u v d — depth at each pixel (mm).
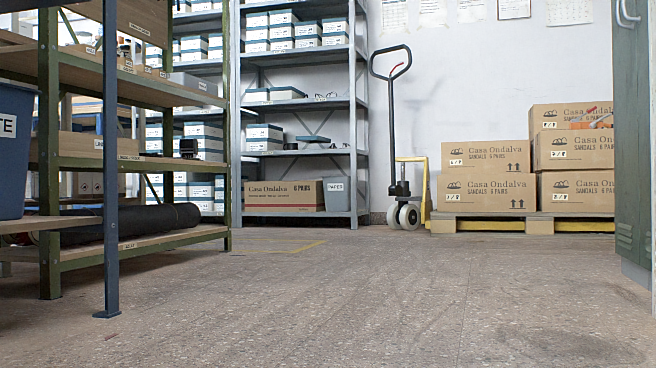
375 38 4023
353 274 1823
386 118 3998
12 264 2128
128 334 1108
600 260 2070
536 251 2367
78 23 4826
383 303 1375
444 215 3052
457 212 3032
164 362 930
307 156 4155
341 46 3617
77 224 1214
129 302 1415
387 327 1144
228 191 2472
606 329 1102
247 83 4331
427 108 3909
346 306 1346
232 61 3853
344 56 3963
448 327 1138
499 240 2837
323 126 4142
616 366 880
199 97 2233
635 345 991
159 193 4071
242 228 3818
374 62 4025
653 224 1183
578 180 2892
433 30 3896
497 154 3355
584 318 1195
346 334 1095
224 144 2506
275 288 1591
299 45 3754
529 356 939
